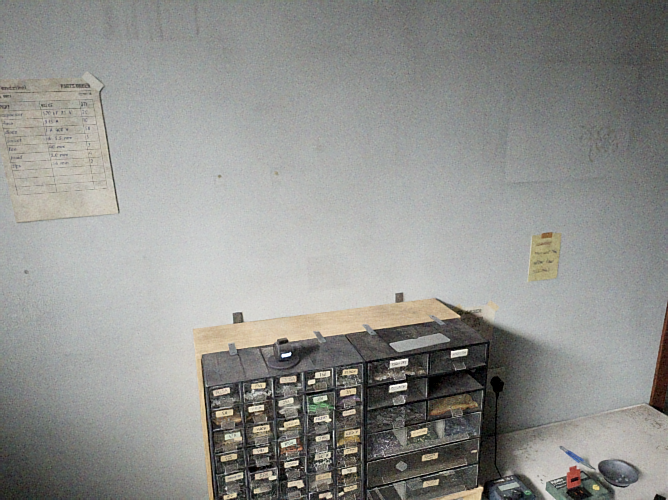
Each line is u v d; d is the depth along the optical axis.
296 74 1.216
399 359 1.237
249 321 1.344
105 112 1.116
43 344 1.204
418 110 1.332
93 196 1.150
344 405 1.129
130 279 1.225
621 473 1.490
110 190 1.158
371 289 1.429
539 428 1.723
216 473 1.086
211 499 1.274
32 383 1.220
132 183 1.170
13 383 1.207
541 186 1.510
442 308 1.417
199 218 1.236
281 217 1.297
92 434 1.297
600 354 1.765
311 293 1.377
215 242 1.263
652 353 1.843
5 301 1.155
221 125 1.196
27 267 1.150
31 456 1.265
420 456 1.330
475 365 1.228
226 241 1.271
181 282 1.264
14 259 1.138
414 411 1.238
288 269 1.339
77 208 1.147
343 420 1.161
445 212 1.436
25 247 1.138
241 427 1.111
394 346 1.188
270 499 1.151
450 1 1.282
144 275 1.232
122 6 1.074
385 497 1.294
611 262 1.670
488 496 1.403
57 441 1.274
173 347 1.301
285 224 1.305
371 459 1.205
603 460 1.522
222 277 1.292
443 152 1.385
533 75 1.406
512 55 1.372
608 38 1.447
